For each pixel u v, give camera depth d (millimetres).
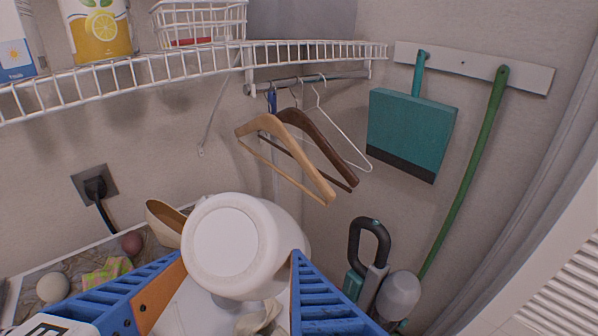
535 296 354
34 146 468
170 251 566
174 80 327
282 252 125
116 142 619
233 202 127
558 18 315
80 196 595
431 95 598
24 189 479
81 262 503
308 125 569
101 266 502
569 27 306
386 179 826
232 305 417
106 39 281
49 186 524
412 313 914
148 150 696
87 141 560
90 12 251
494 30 416
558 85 355
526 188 466
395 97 597
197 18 624
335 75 622
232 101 825
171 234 531
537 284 344
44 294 365
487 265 543
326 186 470
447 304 753
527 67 382
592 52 277
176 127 730
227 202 127
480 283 567
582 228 269
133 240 524
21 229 498
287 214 165
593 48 275
